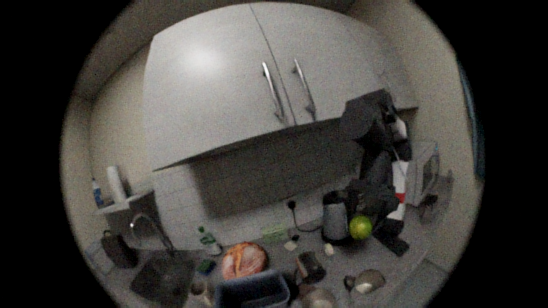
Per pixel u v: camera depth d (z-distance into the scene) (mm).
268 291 289
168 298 281
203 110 318
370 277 205
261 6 299
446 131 294
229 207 648
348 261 348
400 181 283
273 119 349
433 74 233
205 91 313
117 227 491
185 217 612
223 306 188
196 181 612
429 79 294
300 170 689
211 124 325
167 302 245
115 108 452
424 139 531
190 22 261
